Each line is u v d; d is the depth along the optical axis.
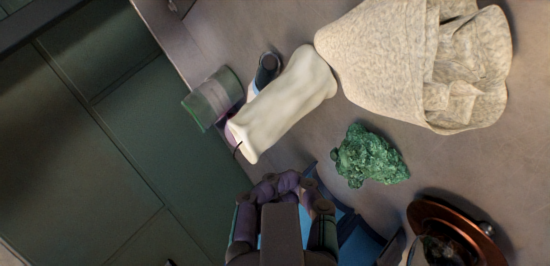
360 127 0.319
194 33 0.586
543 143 0.187
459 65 0.164
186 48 0.608
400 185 0.340
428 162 0.280
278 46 0.366
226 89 0.533
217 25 0.474
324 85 0.307
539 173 0.201
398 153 0.306
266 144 0.290
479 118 0.189
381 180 0.326
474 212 0.272
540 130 0.183
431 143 0.262
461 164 0.250
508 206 0.238
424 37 0.158
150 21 0.574
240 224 0.150
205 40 0.560
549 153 0.188
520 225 0.240
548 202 0.208
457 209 0.288
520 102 0.183
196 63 0.619
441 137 0.249
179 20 0.597
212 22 0.482
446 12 0.157
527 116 0.184
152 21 0.575
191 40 0.611
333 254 0.146
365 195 0.426
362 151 0.302
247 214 0.156
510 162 0.213
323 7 0.266
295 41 0.331
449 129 0.186
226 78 0.536
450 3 0.164
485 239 0.257
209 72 0.633
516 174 0.215
